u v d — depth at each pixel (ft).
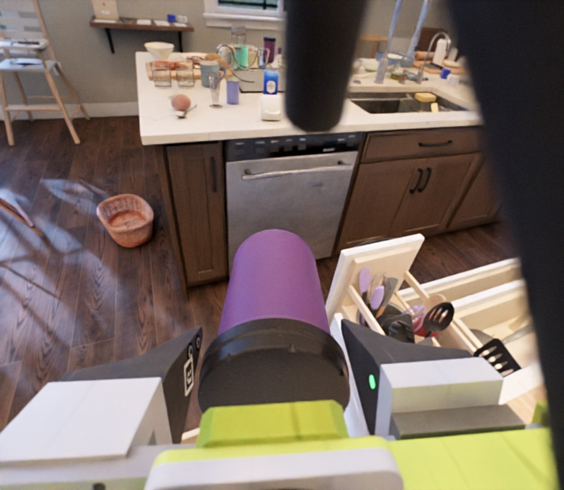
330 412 0.240
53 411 0.294
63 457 0.248
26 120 9.995
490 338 3.094
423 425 0.308
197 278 5.041
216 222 4.455
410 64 7.359
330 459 0.210
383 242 2.630
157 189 7.756
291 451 0.216
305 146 4.162
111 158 8.688
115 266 5.736
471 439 0.295
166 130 3.390
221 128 3.569
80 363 4.324
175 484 0.195
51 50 8.662
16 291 5.102
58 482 0.234
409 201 5.756
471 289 4.815
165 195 3.899
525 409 1.439
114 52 9.806
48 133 9.462
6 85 9.375
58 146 8.913
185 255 4.638
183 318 5.055
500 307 3.130
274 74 4.265
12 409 3.806
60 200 7.044
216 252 4.826
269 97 3.715
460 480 0.259
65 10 8.805
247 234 4.820
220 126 3.610
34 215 6.568
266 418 0.236
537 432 0.300
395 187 5.409
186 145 3.584
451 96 5.866
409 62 7.311
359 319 3.067
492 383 0.322
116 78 10.286
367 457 0.210
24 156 8.319
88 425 0.278
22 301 4.972
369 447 0.217
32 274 5.398
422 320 2.451
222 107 4.094
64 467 0.245
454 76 6.331
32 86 9.616
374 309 2.514
